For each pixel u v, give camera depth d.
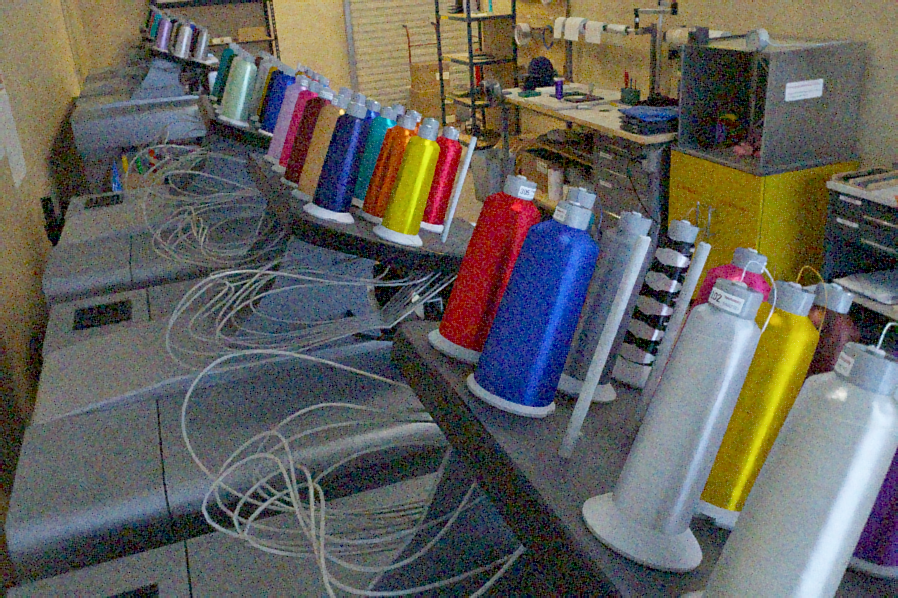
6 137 2.729
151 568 0.794
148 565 0.798
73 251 1.751
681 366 0.416
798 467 0.339
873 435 0.327
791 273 3.879
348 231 1.011
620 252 0.627
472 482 0.635
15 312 2.317
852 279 3.508
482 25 7.616
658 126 4.267
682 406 0.414
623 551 0.420
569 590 0.409
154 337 1.256
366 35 9.469
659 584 0.405
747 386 0.482
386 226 1.041
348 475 0.987
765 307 0.488
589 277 0.564
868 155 3.770
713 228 4.015
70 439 1.028
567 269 0.550
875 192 3.227
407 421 0.716
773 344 0.475
